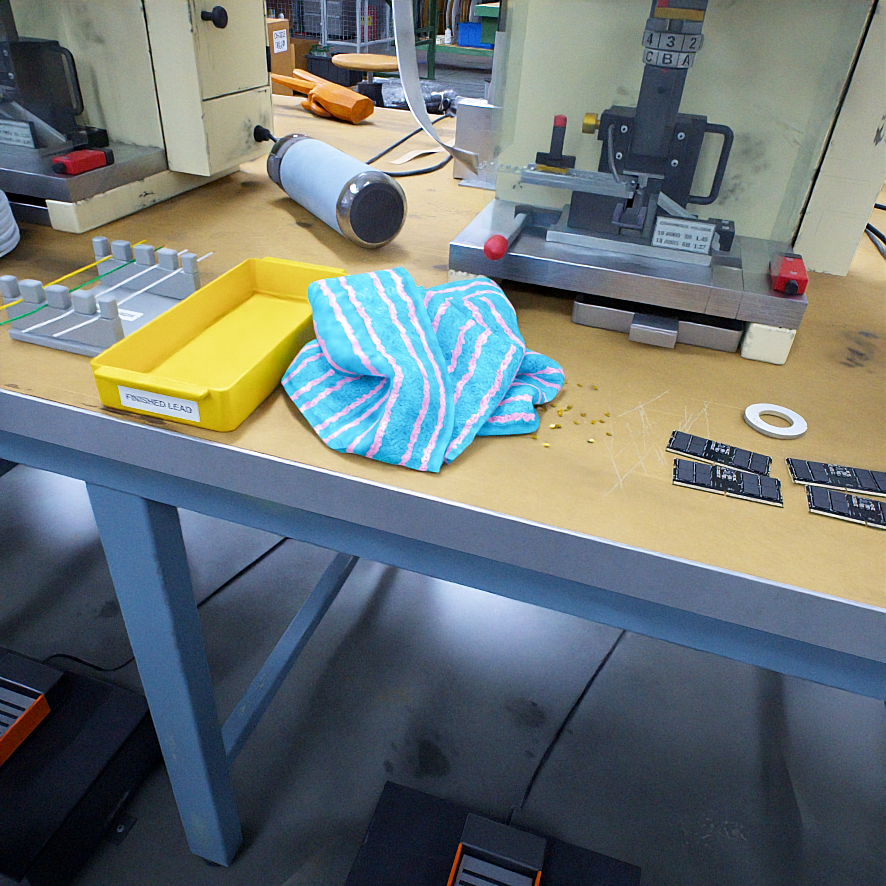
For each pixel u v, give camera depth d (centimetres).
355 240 76.2
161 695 75.8
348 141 124.0
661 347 63.4
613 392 56.1
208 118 84.5
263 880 95.3
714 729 118.8
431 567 52.3
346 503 46.0
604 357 61.1
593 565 42.5
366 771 108.9
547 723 117.8
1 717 95.3
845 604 38.5
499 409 49.9
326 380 50.0
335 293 50.5
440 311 50.6
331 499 46.3
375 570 144.5
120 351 50.6
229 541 148.8
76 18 81.7
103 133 85.3
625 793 108.6
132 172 82.9
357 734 114.0
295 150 85.6
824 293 77.1
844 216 68.7
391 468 46.0
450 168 112.6
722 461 48.8
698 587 41.0
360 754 111.2
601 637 133.6
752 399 56.6
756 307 59.7
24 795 90.8
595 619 50.0
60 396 50.6
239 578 140.3
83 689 104.0
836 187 67.6
